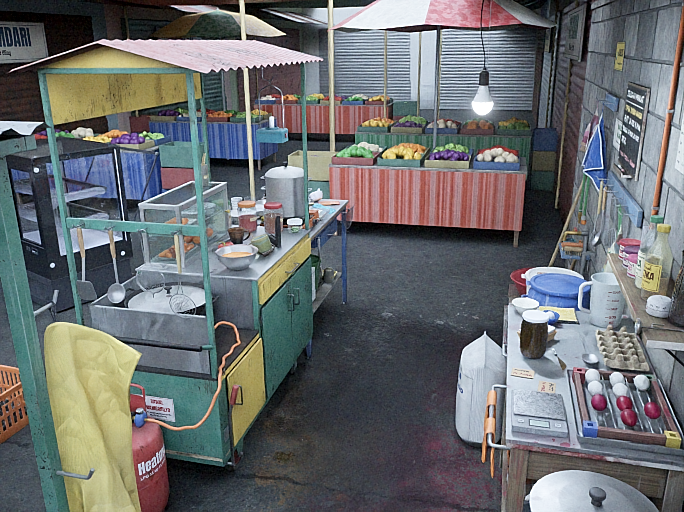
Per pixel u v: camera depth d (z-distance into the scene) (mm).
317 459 3005
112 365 1267
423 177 6039
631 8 3142
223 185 3396
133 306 2716
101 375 1299
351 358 3966
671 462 1703
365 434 3193
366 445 3105
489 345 3115
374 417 3337
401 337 4240
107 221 2447
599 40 4219
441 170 5979
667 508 1756
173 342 2586
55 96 2402
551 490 1606
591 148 3445
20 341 1119
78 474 1210
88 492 1313
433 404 3450
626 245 2207
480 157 6039
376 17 5708
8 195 1051
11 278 1079
